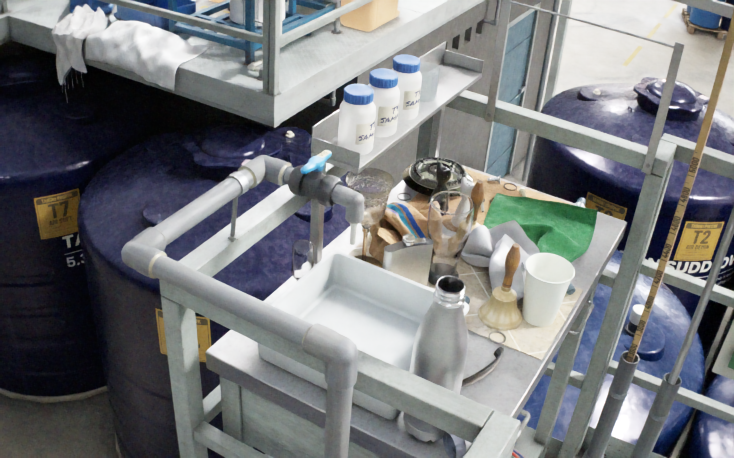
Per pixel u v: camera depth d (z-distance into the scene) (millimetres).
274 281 4148
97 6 5113
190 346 1325
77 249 5318
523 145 9440
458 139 7379
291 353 1162
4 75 5231
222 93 4402
